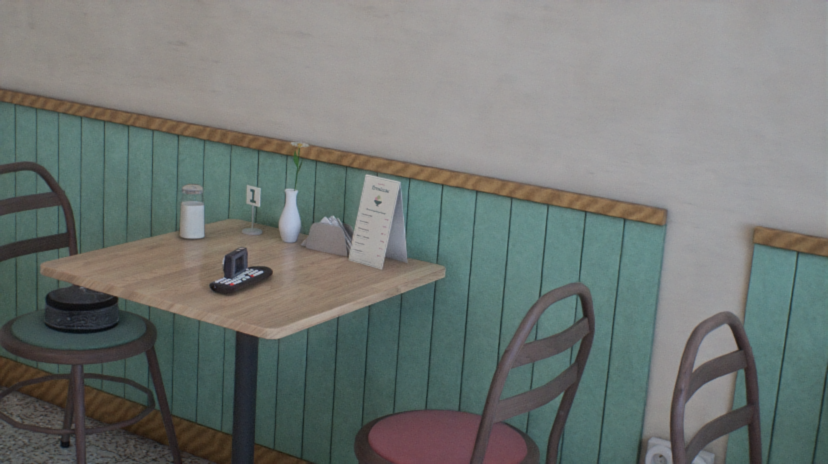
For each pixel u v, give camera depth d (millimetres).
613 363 2892
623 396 2892
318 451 3410
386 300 3207
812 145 2582
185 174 3507
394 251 3064
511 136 2954
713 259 2736
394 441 2672
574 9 2817
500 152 2976
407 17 3054
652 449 2838
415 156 3106
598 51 2802
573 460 2990
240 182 3405
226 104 3404
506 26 2914
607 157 2832
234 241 3142
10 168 3287
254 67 3332
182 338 3616
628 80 2775
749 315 2700
